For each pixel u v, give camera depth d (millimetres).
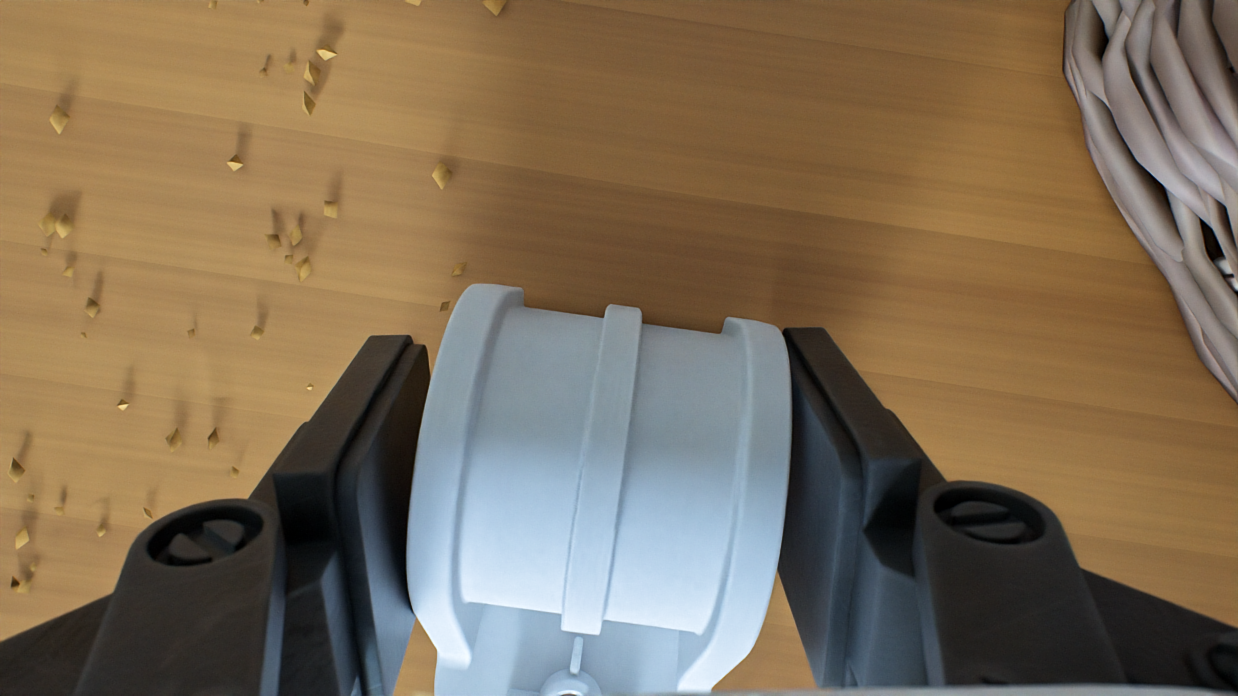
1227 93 97
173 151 132
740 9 132
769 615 134
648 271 133
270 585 67
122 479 133
